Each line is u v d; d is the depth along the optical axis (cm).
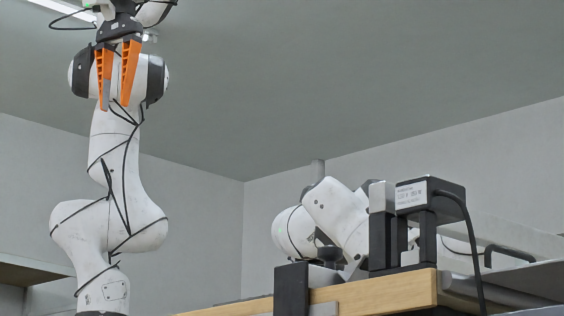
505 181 701.2
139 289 775.6
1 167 734.4
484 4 587.8
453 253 298.0
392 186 176.4
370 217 175.7
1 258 655.1
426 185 170.2
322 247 184.8
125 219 298.8
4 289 716.4
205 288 808.5
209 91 700.8
